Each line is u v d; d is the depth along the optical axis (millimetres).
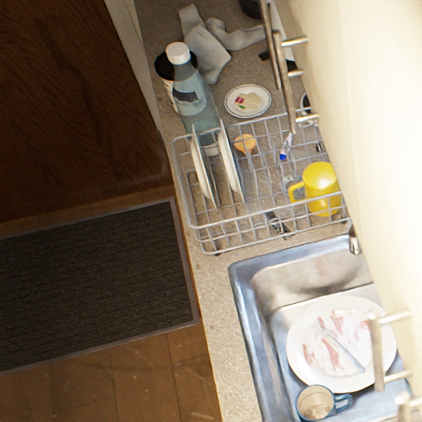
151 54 2023
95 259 2786
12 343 2604
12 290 2719
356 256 1706
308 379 1646
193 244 1686
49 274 2754
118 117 2644
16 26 2288
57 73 2445
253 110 1901
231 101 1910
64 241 2832
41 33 2326
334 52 778
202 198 1757
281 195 1758
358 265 1733
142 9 2120
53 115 2565
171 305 2673
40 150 2663
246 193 1763
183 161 1819
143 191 2963
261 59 1951
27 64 2393
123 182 2889
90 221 2881
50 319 2654
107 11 2329
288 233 1667
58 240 2837
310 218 1720
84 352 2579
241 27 2077
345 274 1744
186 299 2688
